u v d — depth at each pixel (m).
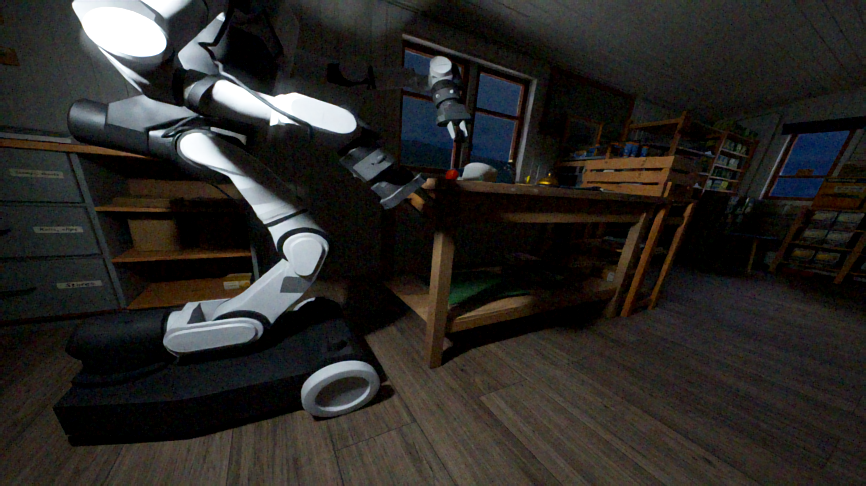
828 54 2.272
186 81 0.423
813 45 2.155
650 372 1.135
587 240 1.908
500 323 1.472
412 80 0.932
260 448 0.714
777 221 3.234
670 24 1.914
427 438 0.773
